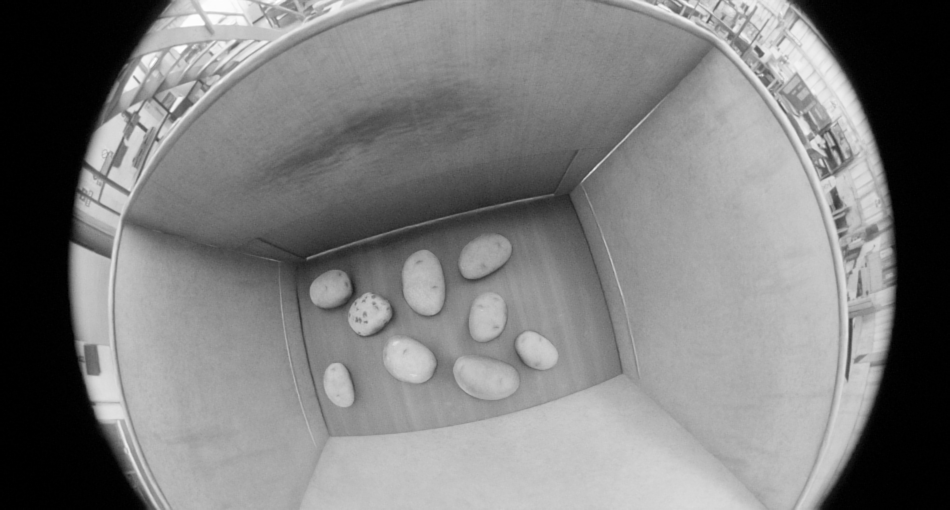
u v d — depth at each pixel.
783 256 0.123
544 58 0.160
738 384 0.176
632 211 0.327
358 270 0.440
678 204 0.248
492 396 0.344
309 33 0.084
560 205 0.466
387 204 0.352
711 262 0.217
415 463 0.317
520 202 0.467
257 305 0.321
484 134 0.253
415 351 0.362
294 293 0.417
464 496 0.258
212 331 0.219
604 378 0.402
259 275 0.340
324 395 0.391
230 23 1.705
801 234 0.098
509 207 0.464
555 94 0.207
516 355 0.412
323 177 0.238
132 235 0.088
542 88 0.197
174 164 0.096
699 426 0.226
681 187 0.237
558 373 0.405
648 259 0.316
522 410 0.386
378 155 0.239
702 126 0.180
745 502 0.087
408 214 0.402
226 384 0.213
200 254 0.220
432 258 0.398
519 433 0.345
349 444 0.352
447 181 0.338
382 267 0.441
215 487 0.100
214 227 0.214
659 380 0.312
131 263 0.087
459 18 0.113
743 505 0.086
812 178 0.070
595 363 0.408
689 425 0.245
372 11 0.089
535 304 0.429
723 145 0.163
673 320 0.284
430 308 0.381
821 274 0.077
